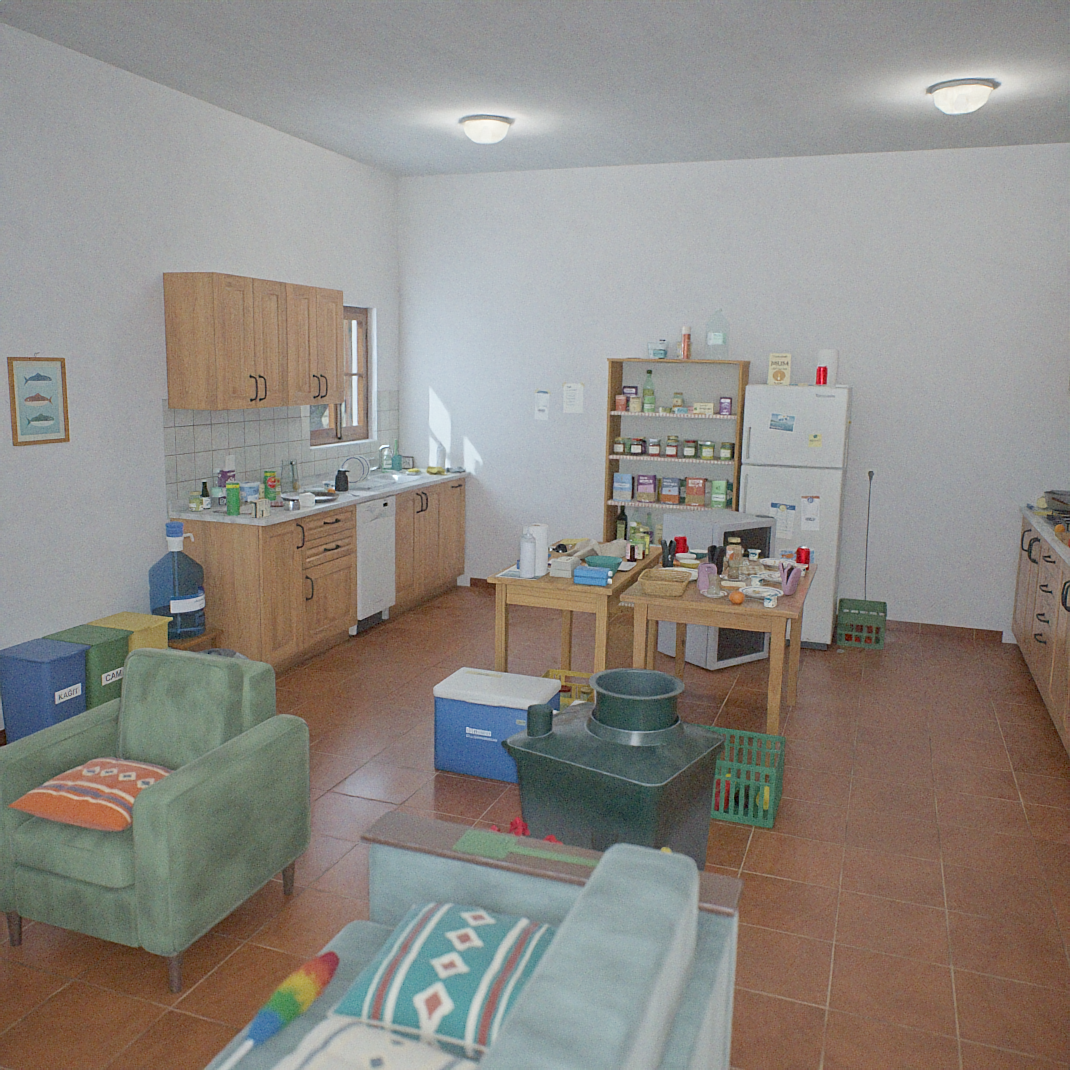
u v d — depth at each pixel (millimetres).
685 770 2883
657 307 6791
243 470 5821
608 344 6949
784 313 6506
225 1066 1737
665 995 1708
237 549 5125
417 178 7266
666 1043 1648
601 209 6827
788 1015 2636
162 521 5199
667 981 1717
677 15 3832
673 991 1785
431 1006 1821
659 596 4222
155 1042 2484
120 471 4887
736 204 6511
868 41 4090
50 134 4339
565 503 7236
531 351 7156
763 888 3277
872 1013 2651
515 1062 1390
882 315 6300
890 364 6326
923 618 6484
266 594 5143
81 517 4671
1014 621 6166
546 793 2992
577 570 4324
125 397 4881
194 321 5034
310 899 3156
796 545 5988
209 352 5030
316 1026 1926
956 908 3179
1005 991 2757
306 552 5485
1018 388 6090
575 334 7022
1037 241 5939
